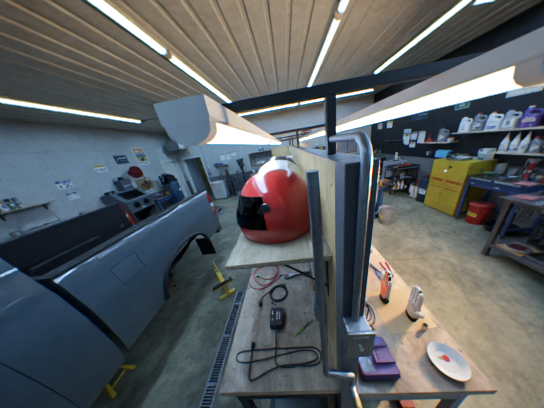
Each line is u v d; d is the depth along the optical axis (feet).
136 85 8.319
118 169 15.425
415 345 2.580
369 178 0.832
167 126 0.865
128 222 10.099
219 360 5.222
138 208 14.840
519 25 7.599
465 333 4.877
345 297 1.328
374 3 5.482
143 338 6.287
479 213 9.185
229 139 1.280
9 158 9.449
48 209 10.690
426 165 13.722
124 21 4.380
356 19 6.109
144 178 17.997
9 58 5.212
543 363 4.076
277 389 2.360
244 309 3.636
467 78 0.992
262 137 2.912
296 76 10.454
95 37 4.967
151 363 5.445
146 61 6.501
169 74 7.772
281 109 19.427
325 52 7.702
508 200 6.352
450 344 2.524
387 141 18.486
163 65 6.939
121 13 4.257
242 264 1.591
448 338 2.597
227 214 17.719
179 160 23.931
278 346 2.863
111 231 9.107
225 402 4.315
